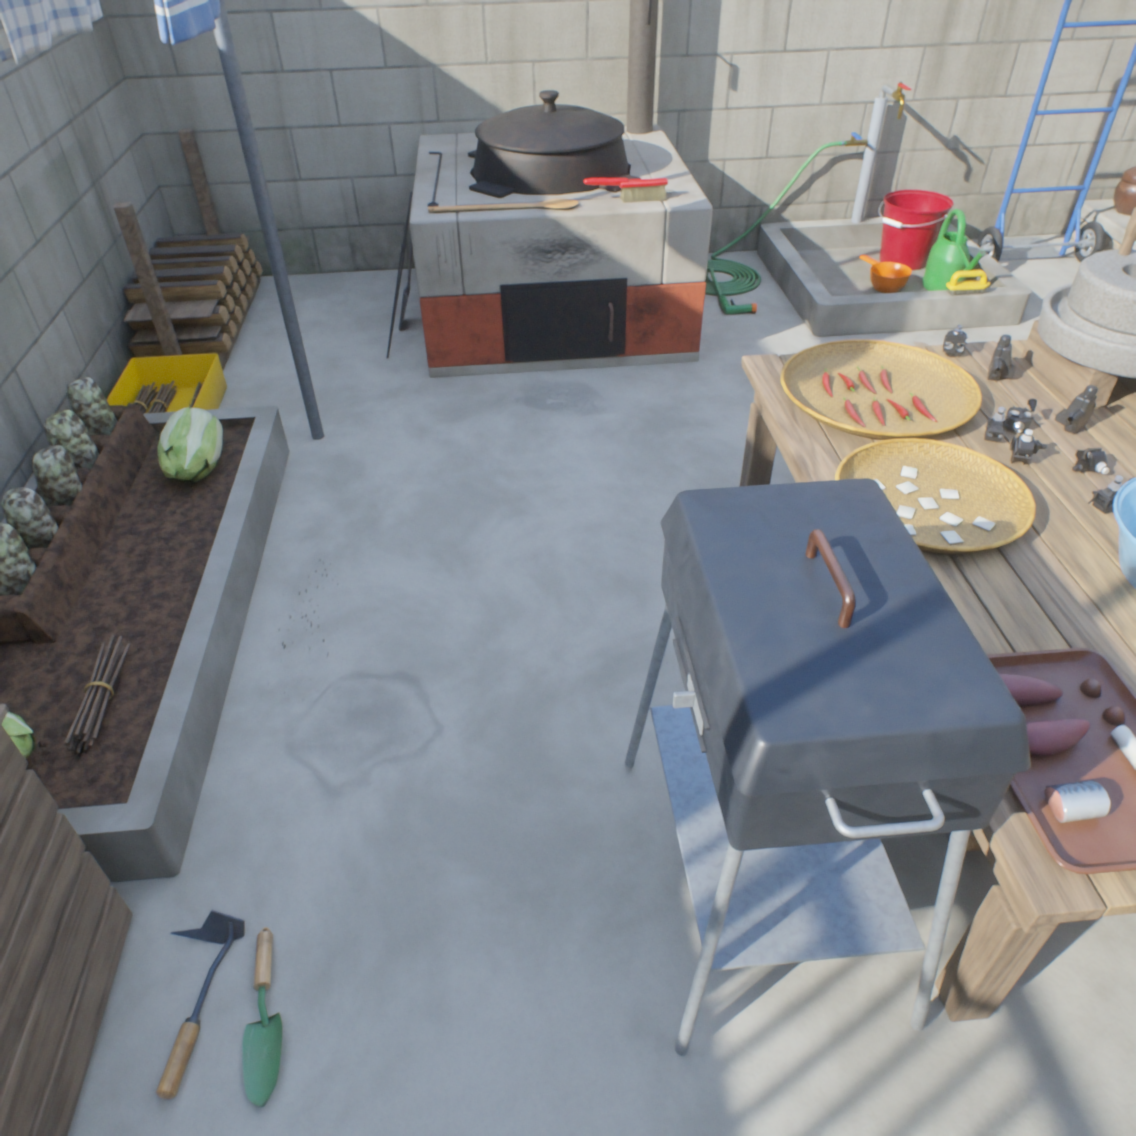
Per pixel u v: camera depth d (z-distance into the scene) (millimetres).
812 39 3502
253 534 2359
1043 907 1151
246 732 1969
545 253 2929
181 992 1535
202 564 2205
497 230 2865
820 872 1437
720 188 3852
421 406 3039
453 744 1933
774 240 3791
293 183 3681
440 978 1545
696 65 3526
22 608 1940
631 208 2874
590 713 1992
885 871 1436
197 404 2837
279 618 2247
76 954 1416
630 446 2824
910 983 1524
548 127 2969
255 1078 1422
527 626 2209
